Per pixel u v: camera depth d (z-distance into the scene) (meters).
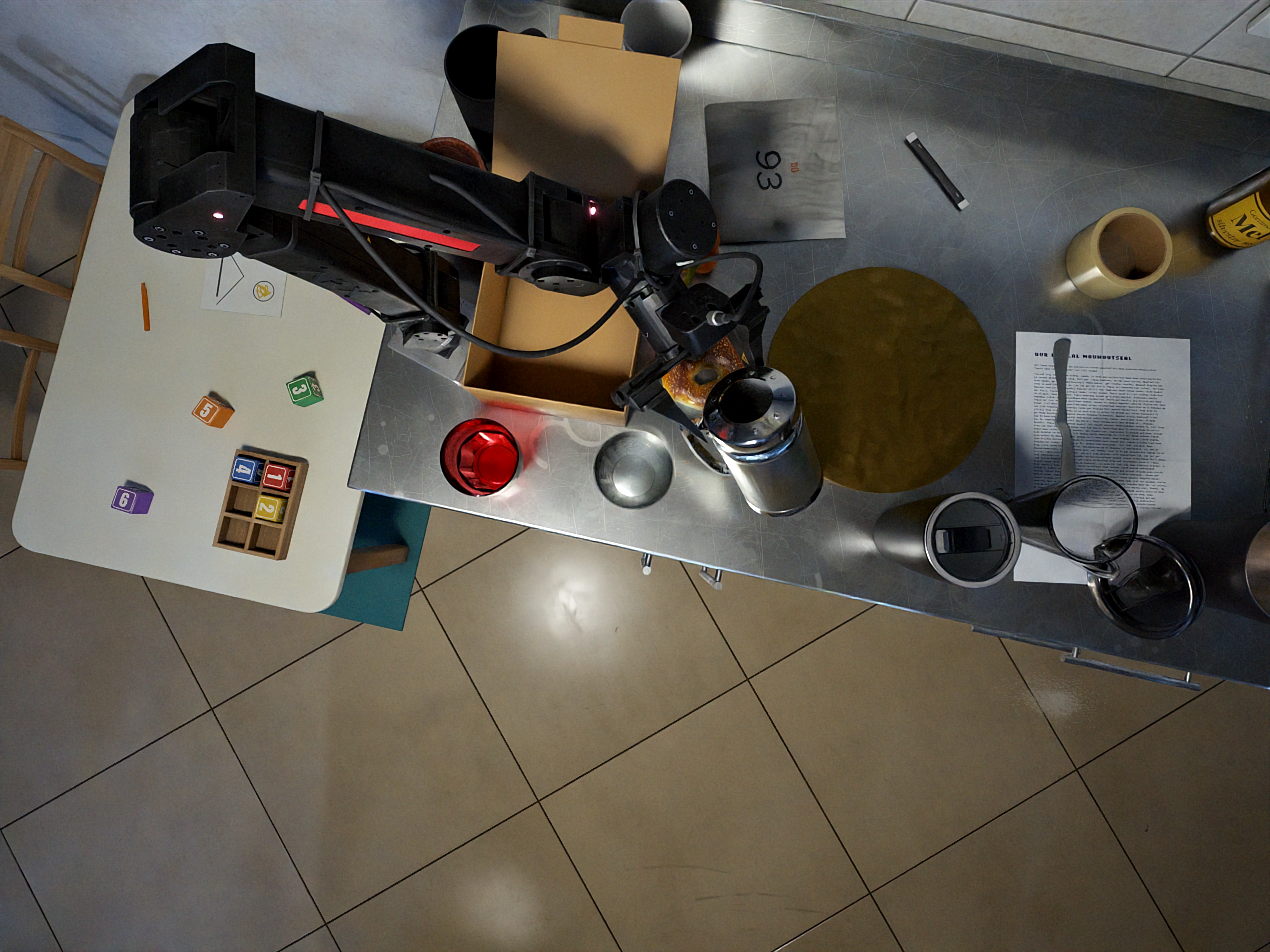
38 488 1.179
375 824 1.640
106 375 1.191
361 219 0.442
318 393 1.171
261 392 1.189
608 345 0.792
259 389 1.189
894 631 1.667
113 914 1.628
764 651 1.664
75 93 1.374
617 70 0.617
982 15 0.718
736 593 1.671
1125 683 1.660
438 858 1.638
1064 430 0.779
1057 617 0.777
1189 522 0.739
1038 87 0.777
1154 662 0.774
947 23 0.738
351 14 0.942
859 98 0.811
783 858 1.636
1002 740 1.652
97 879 1.632
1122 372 0.792
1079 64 0.741
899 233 0.802
